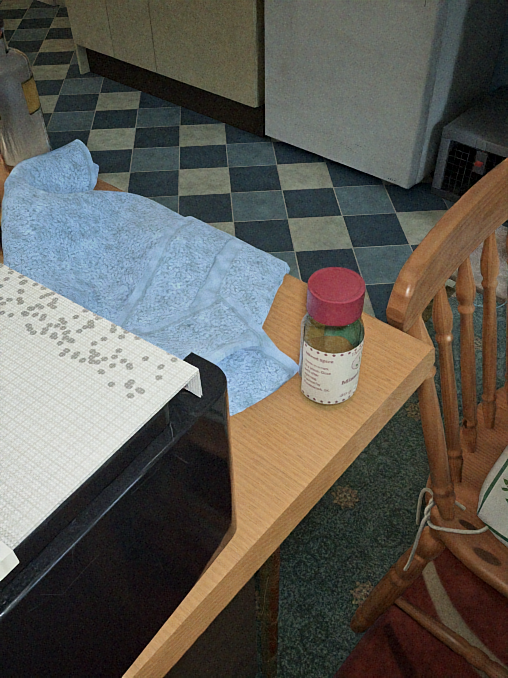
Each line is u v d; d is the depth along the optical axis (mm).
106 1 2843
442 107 2252
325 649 1213
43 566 230
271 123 2604
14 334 284
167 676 812
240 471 433
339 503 1441
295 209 2328
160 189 2441
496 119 2252
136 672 341
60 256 556
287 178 2490
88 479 234
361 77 2209
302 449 446
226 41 2509
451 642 1058
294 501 419
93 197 616
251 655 1092
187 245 580
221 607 401
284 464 437
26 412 251
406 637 1215
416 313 691
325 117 2406
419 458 1528
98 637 285
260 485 425
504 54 2445
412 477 1489
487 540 887
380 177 2391
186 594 356
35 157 631
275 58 2409
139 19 2766
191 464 293
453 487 876
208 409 285
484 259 859
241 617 946
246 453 444
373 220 2271
